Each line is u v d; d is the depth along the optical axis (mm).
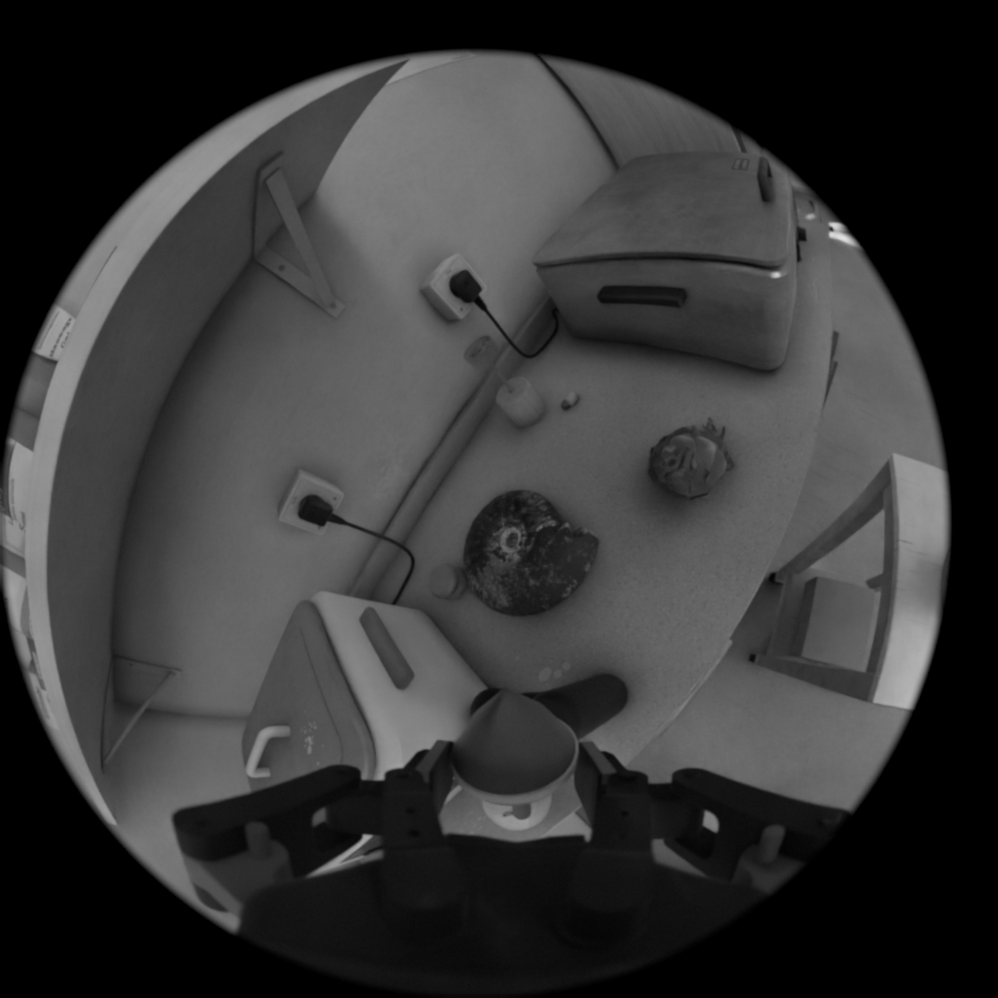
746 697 700
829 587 460
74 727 94
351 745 209
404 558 569
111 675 280
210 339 271
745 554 248
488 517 418
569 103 273
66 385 62
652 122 240
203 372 285
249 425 356
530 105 260
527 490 409
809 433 223
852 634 381
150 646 354
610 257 277
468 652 415
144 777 247
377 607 394
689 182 223
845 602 418
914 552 125
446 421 554
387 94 168
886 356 473
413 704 261
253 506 407
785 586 610
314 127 86
